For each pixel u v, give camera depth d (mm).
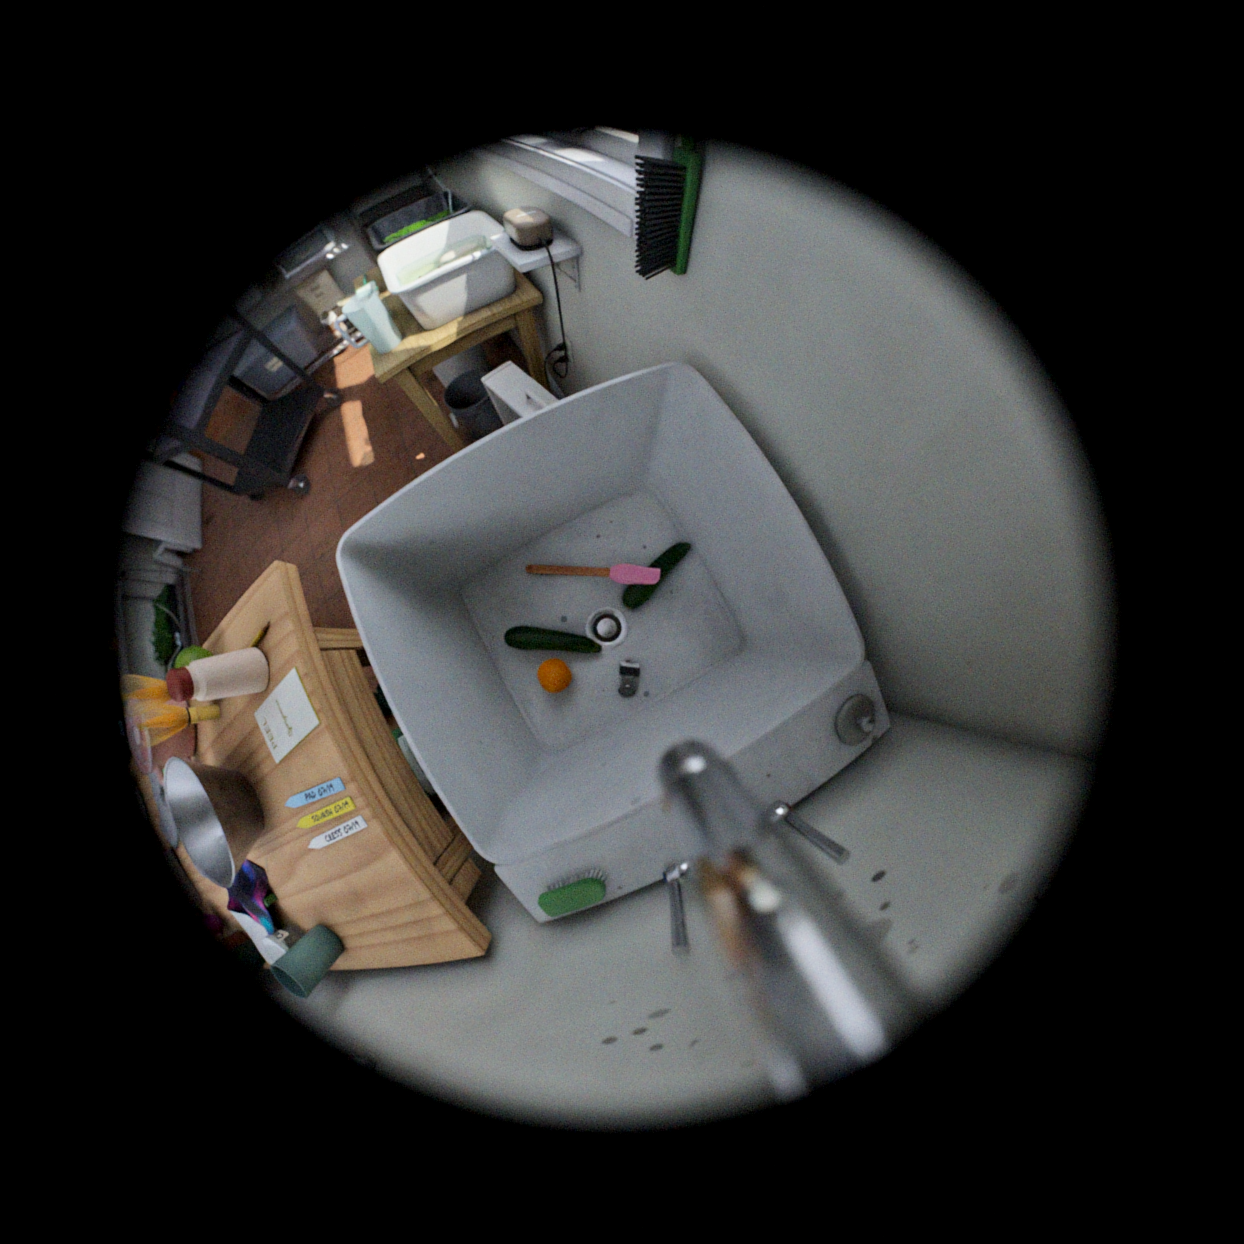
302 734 249
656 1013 151
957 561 187
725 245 184
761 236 150
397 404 1182
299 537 1150
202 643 1111
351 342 483
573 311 552
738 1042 106
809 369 223
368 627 308
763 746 300
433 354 625
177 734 211
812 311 175
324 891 243
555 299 580
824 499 314
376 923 244
